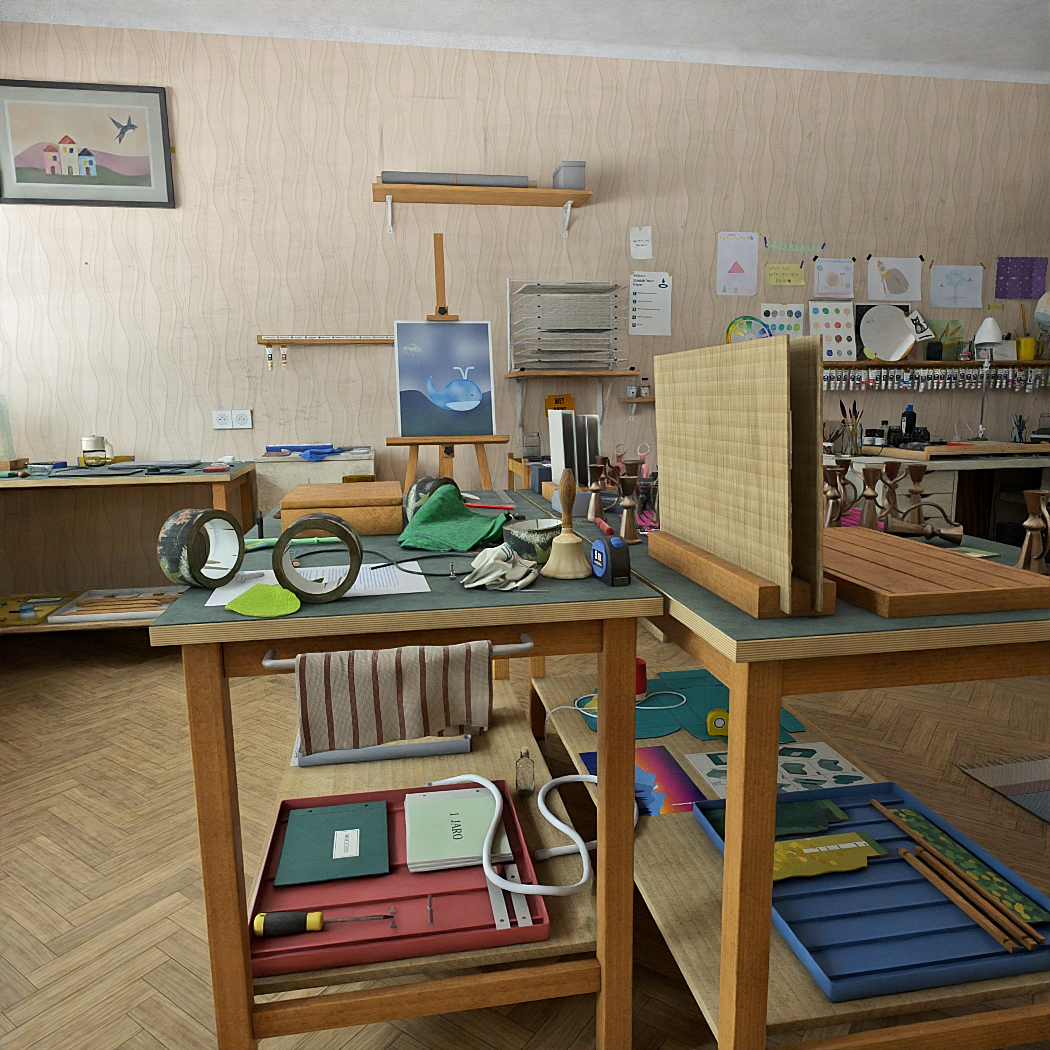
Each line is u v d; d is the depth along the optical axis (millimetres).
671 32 3415
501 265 3623
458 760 1802
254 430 3558
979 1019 1060
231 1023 1069
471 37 3422
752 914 945
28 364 3358
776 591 927
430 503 1477
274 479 3222
